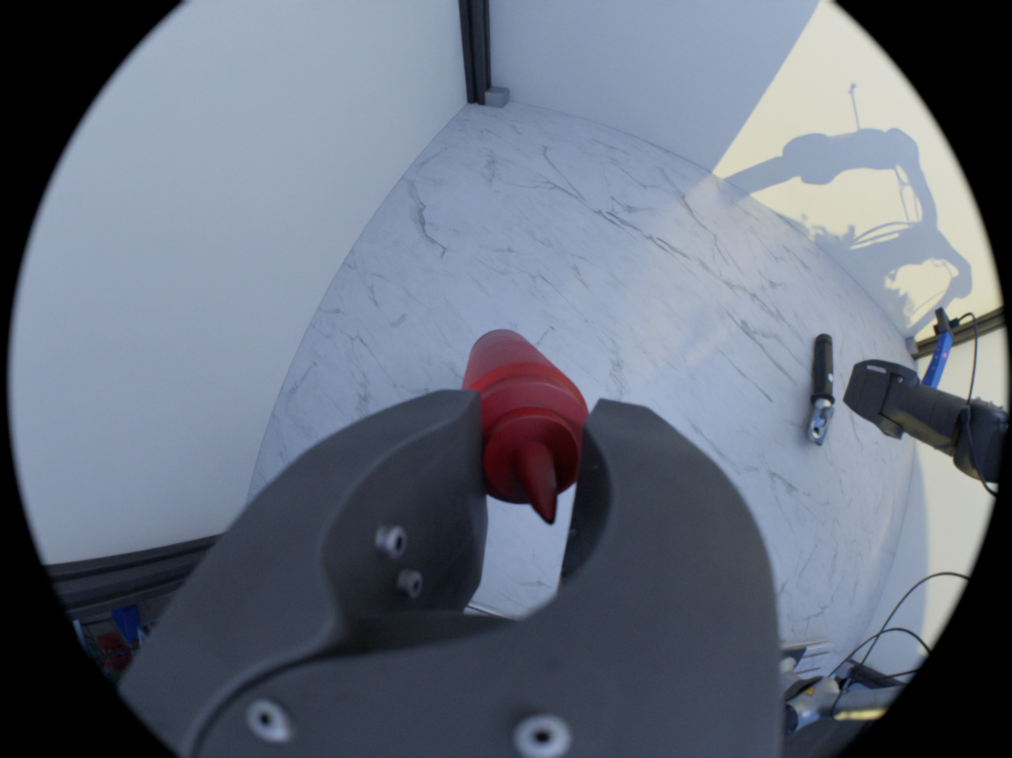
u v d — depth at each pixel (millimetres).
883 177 212
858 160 233
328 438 57
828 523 357
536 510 78
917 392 155
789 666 247
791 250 460
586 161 478
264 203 244
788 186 400
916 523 288
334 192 341
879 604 289
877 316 445
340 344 409
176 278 176
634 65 343
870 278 415
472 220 447
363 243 440
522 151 480
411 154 455
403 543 52
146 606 871
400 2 198
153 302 158
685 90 347
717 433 390
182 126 105
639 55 319
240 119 155
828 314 435
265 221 258
